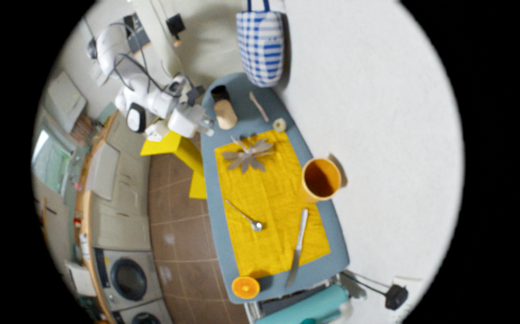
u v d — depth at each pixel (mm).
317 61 216
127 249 809
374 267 143
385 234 131
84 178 714
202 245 1143
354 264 229
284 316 195
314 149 397
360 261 203
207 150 499
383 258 122
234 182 425
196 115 342
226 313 781
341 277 298
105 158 866
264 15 191
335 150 281
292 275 275
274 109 529
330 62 180
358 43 96
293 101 433
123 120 1212
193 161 1002
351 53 121
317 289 244
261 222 359
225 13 433
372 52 83
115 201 897
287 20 217
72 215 435
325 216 330
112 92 883
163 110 301
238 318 742
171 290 924
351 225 255
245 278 270
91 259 324
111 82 783
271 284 276
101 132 981
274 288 268
